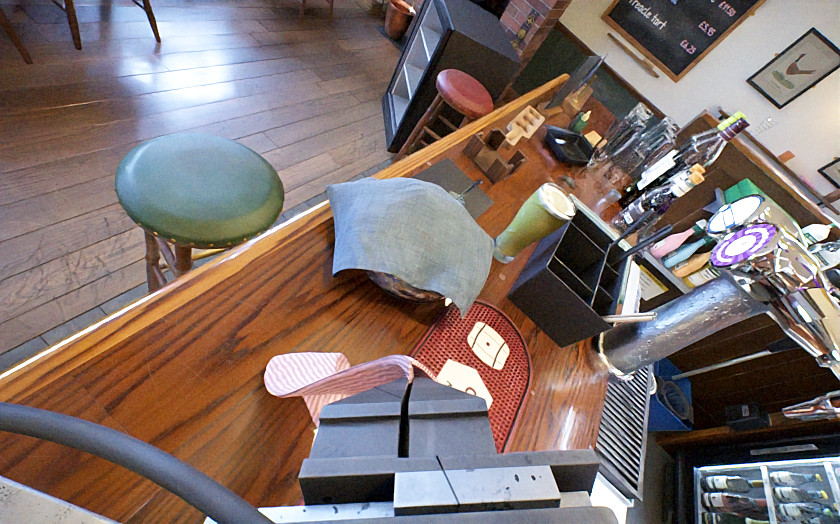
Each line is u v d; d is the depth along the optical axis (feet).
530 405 1.705
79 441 0.205
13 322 3.444
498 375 1.700
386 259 1.412
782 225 1.600
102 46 5.729
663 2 9.204
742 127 2.846
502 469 0.286
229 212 2.482
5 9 5.269
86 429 0.210
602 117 5.160
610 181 3.878
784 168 9.266
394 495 0.267
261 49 7.653
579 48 10.674
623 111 10.925
